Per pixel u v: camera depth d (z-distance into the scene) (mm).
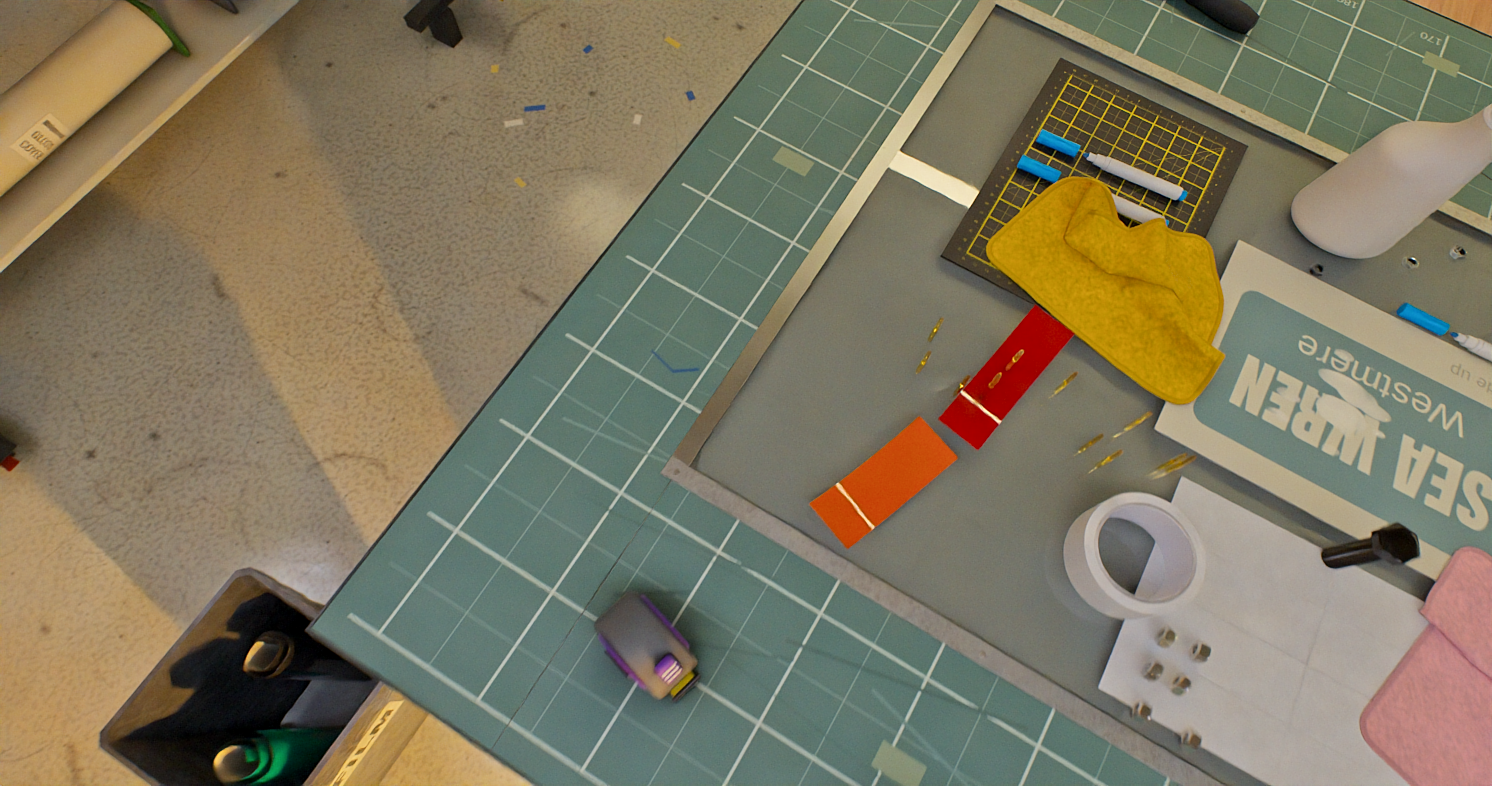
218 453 1637
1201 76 926
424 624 684
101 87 1591
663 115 1972
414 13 1893
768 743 662
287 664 1182
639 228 826
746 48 2055
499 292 1788
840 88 899
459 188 1877
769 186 850
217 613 1165
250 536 1583
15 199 1573
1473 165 712
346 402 1686
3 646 1496
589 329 784
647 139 1946
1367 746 680
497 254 1821
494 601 692
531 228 1847
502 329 1757
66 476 1609
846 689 679
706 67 2029
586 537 714
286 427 1662
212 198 1842
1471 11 1630
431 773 1451
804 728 667
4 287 1745
